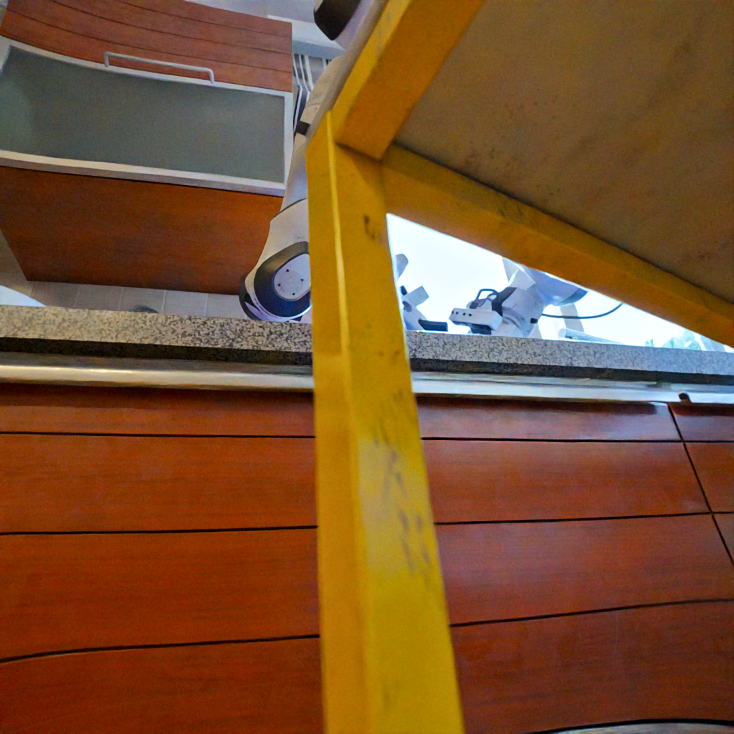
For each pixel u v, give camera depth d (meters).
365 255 0.220
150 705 0.364
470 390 0.548
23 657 0.366
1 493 0.413
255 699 0.380
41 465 0.431
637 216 0.349
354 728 0.136
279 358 0.533
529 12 0.228
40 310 0.483
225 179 0.993
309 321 1.302
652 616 0.484
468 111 0.271
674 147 0.300
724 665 0.476
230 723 0.369
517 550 0.488
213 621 0.401
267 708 0.379
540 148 0.295
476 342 0.585
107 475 0.440
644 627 0.476
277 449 0.486
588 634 0.461
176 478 0.452
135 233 1.083
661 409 0.624
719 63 0.260
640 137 0.292
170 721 0.362
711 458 0.602
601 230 0.359
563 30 0.236
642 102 0.272
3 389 0.456
